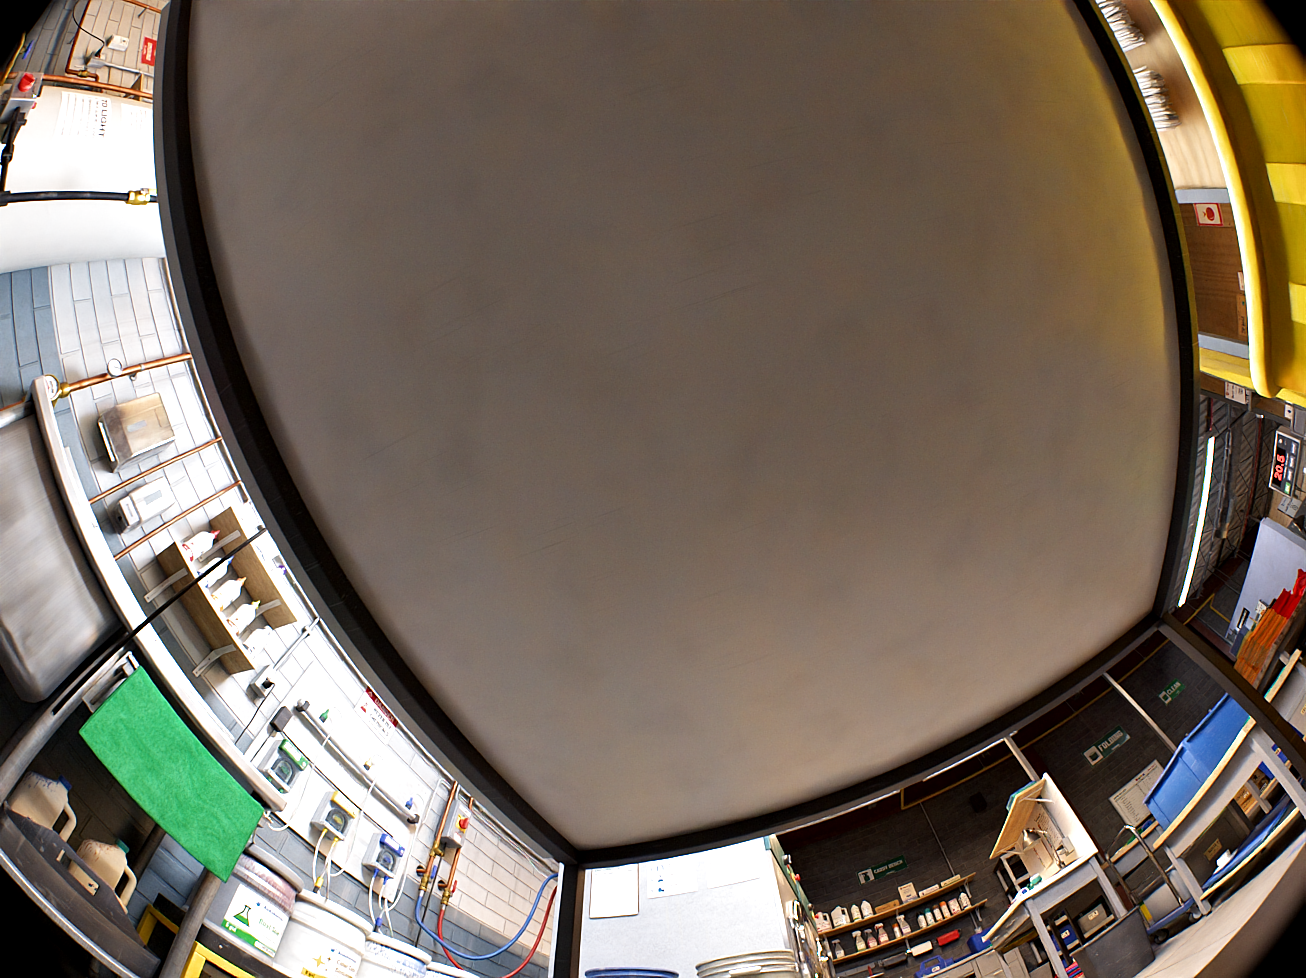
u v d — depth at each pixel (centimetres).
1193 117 35.8
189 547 104.0
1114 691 411.0
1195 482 355.2
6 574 23.8
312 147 32.6
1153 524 51.1
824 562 49.7
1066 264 38.3
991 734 60.2
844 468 46.1
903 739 61.6
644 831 67.2
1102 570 53.1
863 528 48.4
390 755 174.6
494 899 180.7
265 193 33.6
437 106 32.8
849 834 452.3
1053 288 39.4
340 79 30.1
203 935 33.2
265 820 59.5
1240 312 119.2
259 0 22.3
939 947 264.5
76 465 70.4
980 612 53.6
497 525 47.2
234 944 40.2
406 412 42.9
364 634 48.3
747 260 39.3
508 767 60.5
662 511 47.1
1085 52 26.5
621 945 128.0
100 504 78.9
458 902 158.1
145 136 53.4
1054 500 48.4
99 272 77.6
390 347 40.7
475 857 188.9
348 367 41.0
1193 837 61.7
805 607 51.6
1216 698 272.3
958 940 260.7
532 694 55.1
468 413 43.2
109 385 87.1
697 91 33.6
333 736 144.6
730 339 41.7
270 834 95.7
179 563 99.6
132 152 51.3
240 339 38.9
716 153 35.8
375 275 38.2
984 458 46.1
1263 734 44.3
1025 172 34.9
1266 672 99.5
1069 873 124.9
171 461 112.7
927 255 38.8
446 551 48.1
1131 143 30.9
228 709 107.3
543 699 55.4
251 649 116.6
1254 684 106.7
